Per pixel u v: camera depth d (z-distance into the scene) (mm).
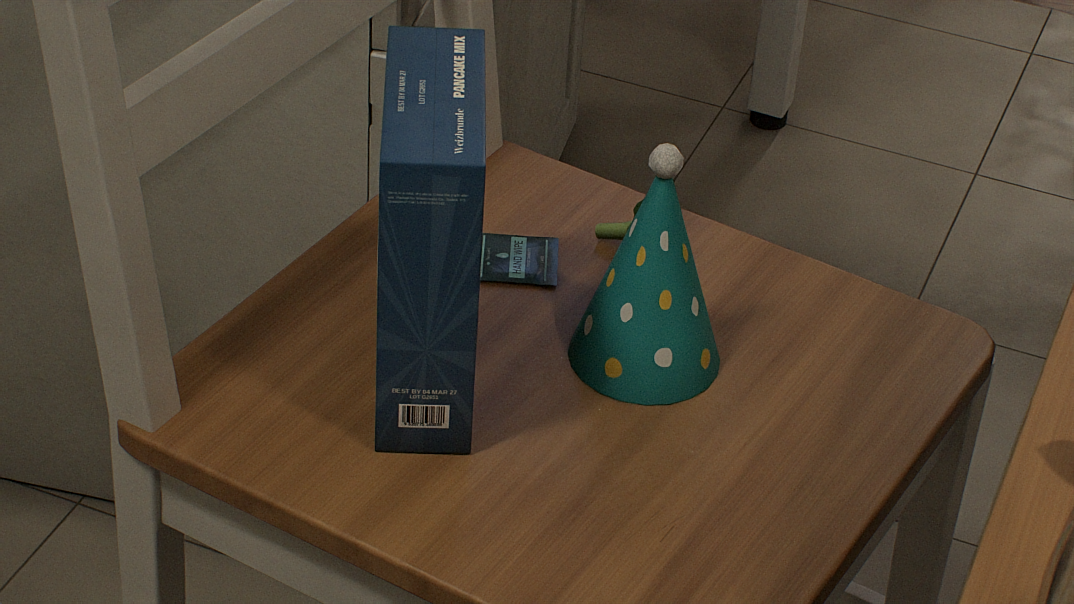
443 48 1282
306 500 1272
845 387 1390
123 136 1219
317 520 1260
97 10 1174
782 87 2451
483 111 1229
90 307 1279
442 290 1236
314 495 1276
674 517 1281
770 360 1408
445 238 1214
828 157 2454
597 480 1303
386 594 1278
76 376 1837
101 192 1219
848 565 1278
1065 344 950
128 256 1249
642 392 1359
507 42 1982
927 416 1372
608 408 1358
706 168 2419
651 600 1224
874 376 1401
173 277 1747
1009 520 855
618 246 1499
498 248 1480
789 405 1372
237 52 1305
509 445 1324
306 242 1694
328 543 1261
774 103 2467
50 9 1163
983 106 2565
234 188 1679
